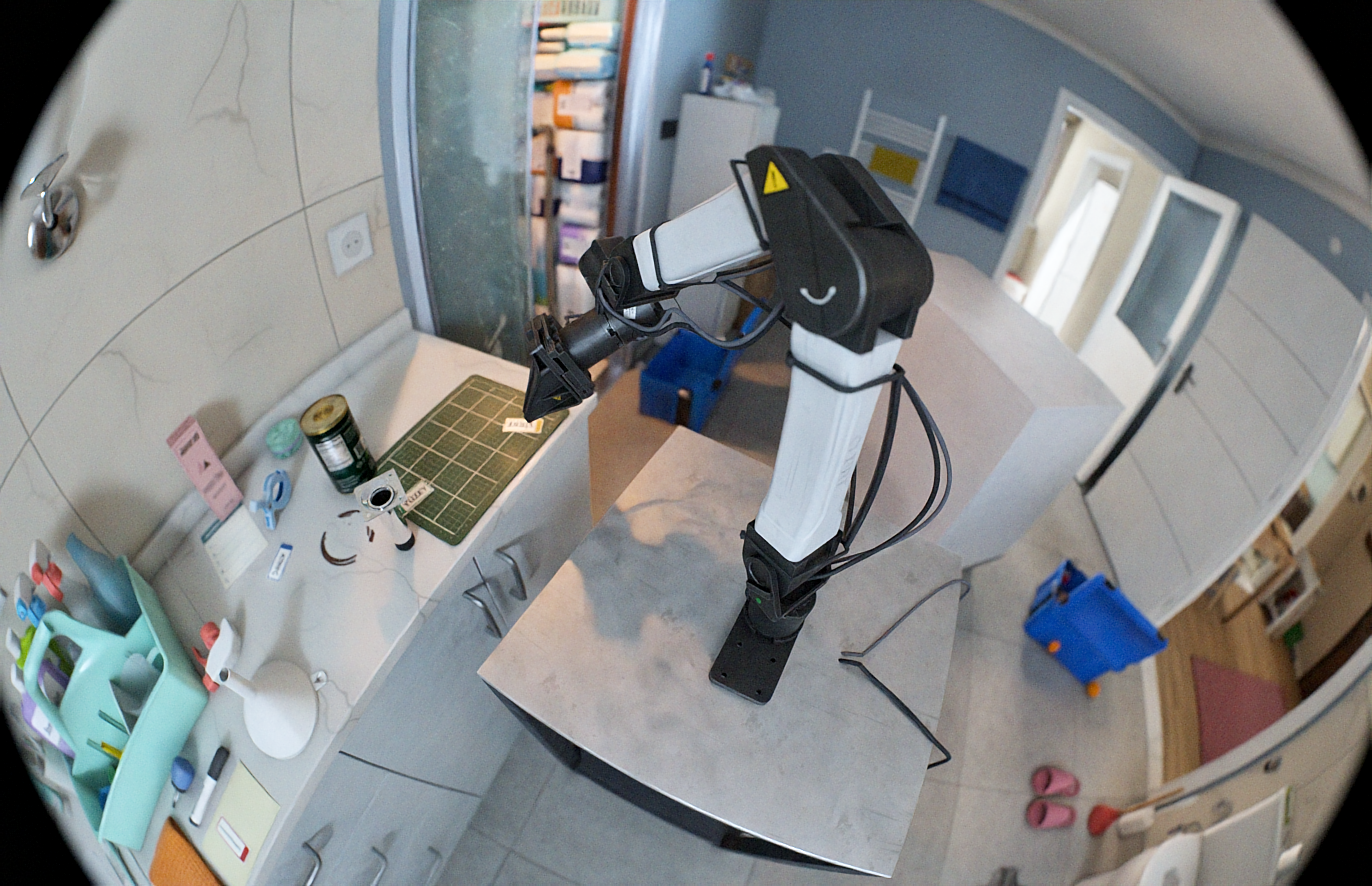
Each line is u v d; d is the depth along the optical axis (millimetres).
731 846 760
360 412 673
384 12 400
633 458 1871
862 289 222
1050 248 3555
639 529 567
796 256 249
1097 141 2507
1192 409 1318
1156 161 1395
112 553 266
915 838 948
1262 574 1651
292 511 514
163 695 214
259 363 530
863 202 260
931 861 888
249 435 534
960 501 1148
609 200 1739
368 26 394
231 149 310
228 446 504
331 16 317
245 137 323
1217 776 547
